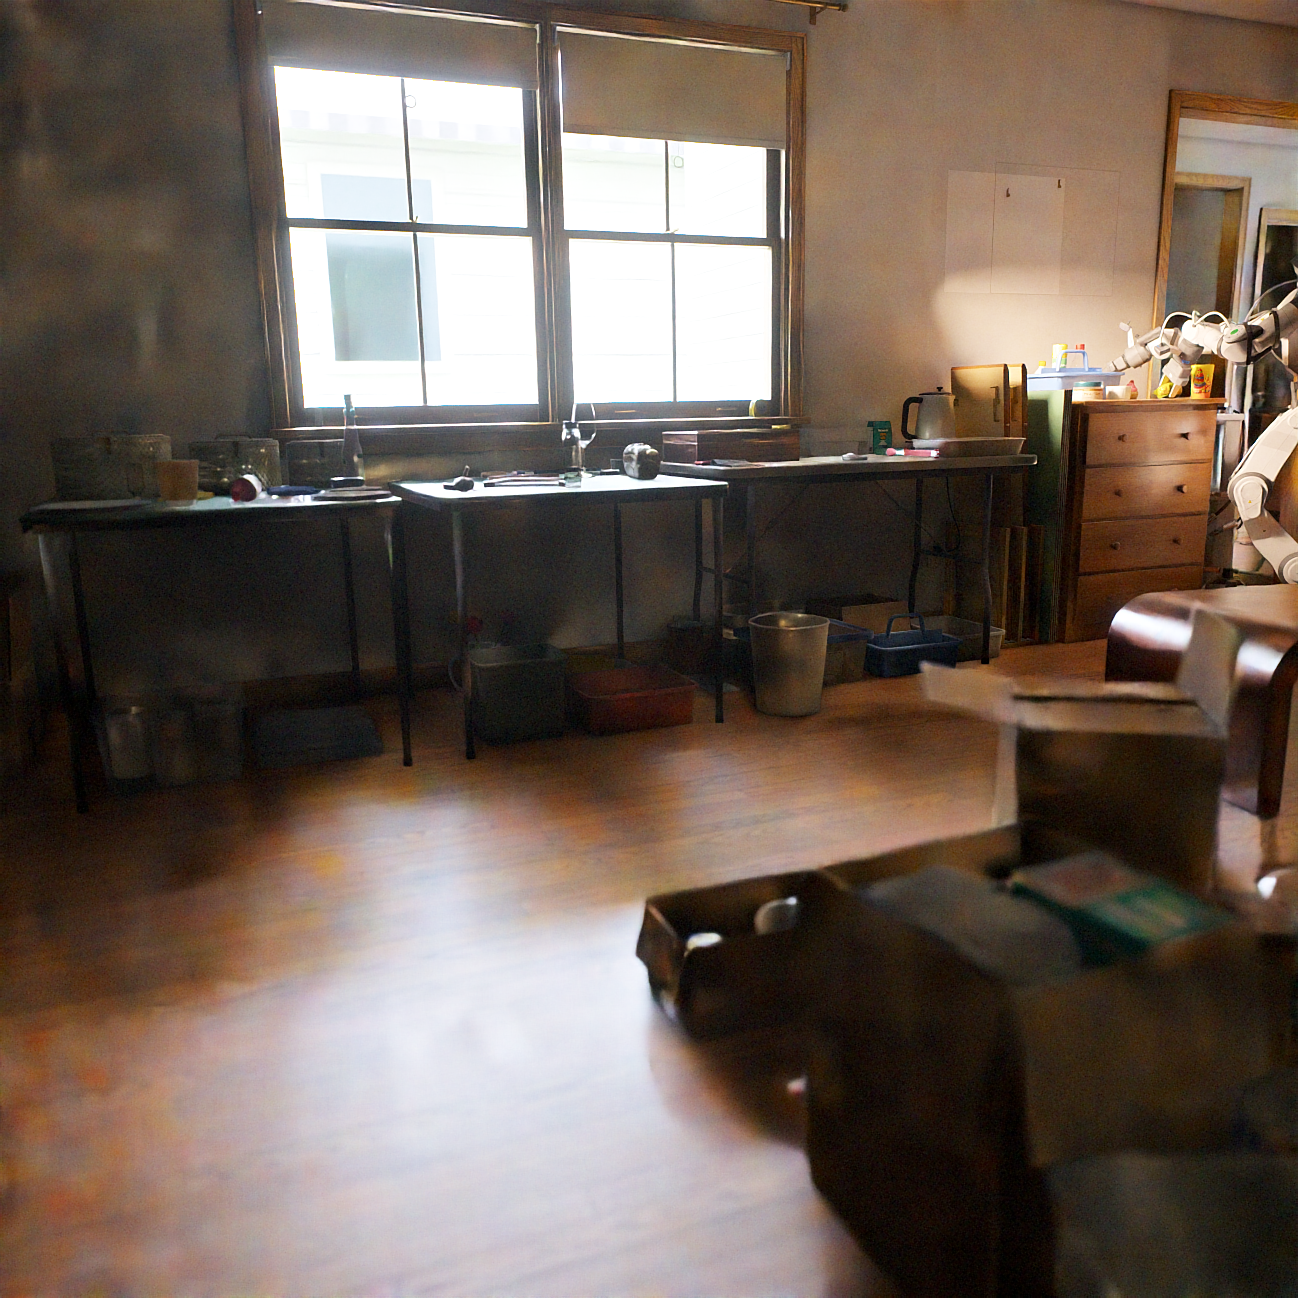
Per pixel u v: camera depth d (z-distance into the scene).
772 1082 1.533
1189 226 7.178
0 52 2.998
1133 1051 1.026
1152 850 1.383
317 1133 1.443
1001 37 4.142
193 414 3.348
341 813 2.609
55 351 3.180
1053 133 4.309
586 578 3.930
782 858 2.295
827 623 3.323
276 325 3.376
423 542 3.686
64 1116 1.490
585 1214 1.288
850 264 4.086
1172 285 7.346
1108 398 4.191
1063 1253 0.985
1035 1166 0.974
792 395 4.085
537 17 3.491
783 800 2.635
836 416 4.186
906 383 4.275
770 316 4.045
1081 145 4.369
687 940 1.771
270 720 3.427
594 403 3.850
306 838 2.458
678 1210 1.291
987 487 3.867
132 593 3.380
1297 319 3.797
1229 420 5.000
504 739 3.124
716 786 2.743
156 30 3.123
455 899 2.133
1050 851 1.345
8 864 2.347
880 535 4.363
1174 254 7.307
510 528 3.790
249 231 3.310
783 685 3.318
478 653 3.246
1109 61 4.343
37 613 3.292
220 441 3.102
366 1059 1.607
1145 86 4.430
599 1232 1.259
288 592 3.553
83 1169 1.383
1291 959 1.456
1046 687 1.537
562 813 2.579
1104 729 1.362
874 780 2.763
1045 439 4.139
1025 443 4.108
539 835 2.448
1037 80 4.237
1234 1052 1.081
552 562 3.871
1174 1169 1.009
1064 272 4.454
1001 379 4.025
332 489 2.994
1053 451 4.107
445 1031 1.676
